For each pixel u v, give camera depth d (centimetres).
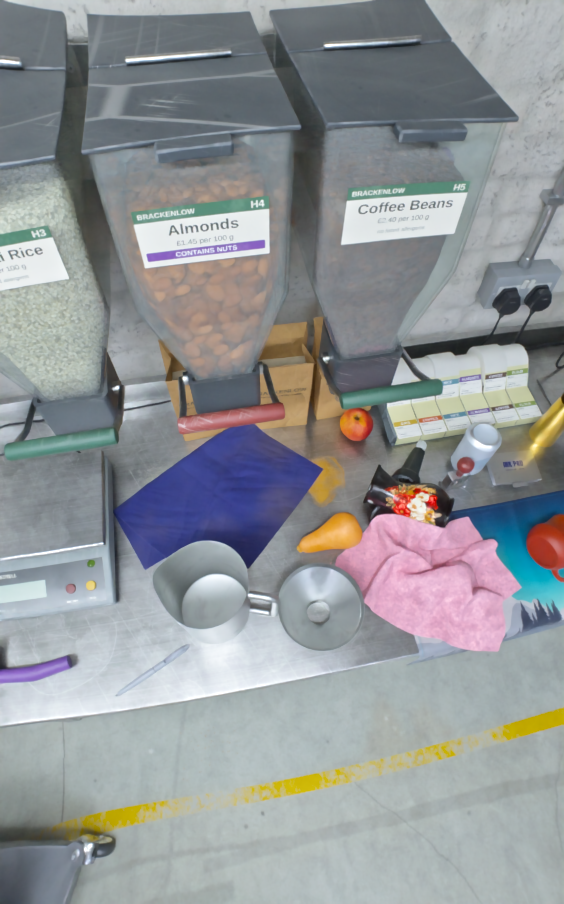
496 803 144.0
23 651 84.8
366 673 164.2
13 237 41.9
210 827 140.5
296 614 85.1
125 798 143.9
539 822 142.4
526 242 95.4
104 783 145.8
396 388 59.2
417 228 49.6
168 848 137.9
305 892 133.7
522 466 102.8
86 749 150.6
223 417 57.0
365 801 144.4
